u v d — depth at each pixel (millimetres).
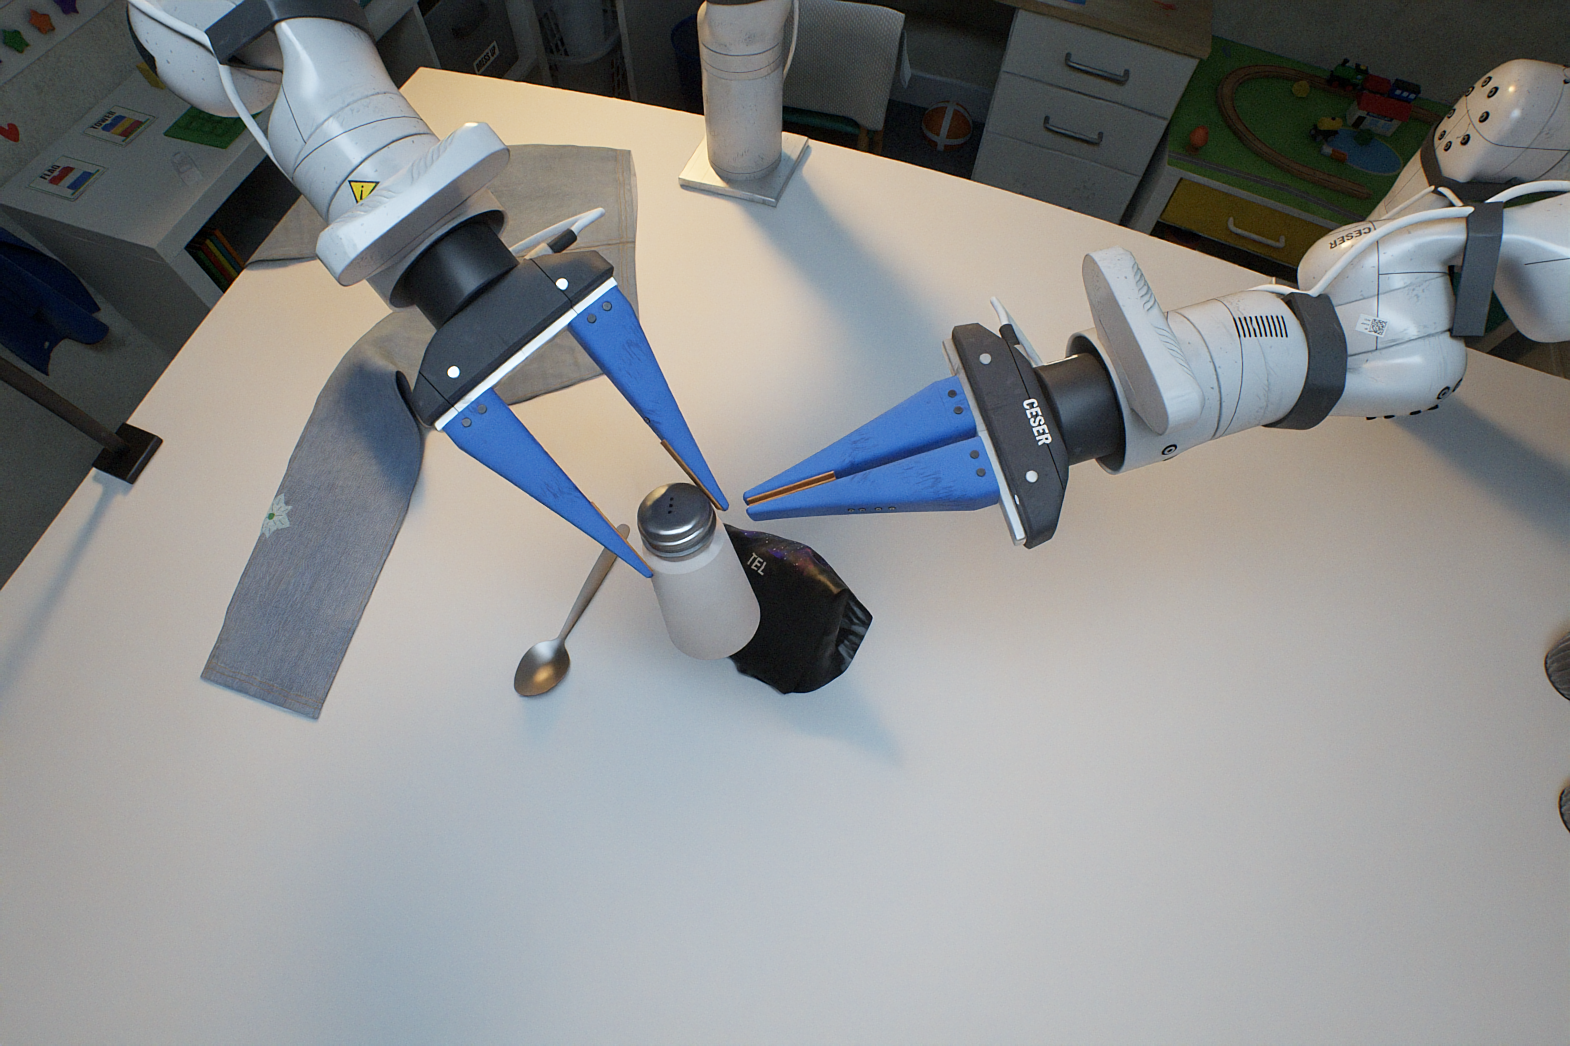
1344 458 764
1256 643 678
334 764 624
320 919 570
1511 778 621
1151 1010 549
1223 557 714
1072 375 357
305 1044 529
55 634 665
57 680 646
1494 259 305
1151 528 727
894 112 2282
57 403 649
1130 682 663
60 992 538
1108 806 618
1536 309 311
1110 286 315
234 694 646
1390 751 633
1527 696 654
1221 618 688
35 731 625
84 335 1207
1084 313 837
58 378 1265
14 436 1220
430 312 346
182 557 702
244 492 733
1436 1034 536
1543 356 1524
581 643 675
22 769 610
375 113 317
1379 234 318
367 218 281
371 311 831
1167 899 585
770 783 627
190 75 312
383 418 740
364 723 640
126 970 546
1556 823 604
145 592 685
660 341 811
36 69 1086
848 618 680
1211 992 553
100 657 656
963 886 593
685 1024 547
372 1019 540
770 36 734
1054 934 576
